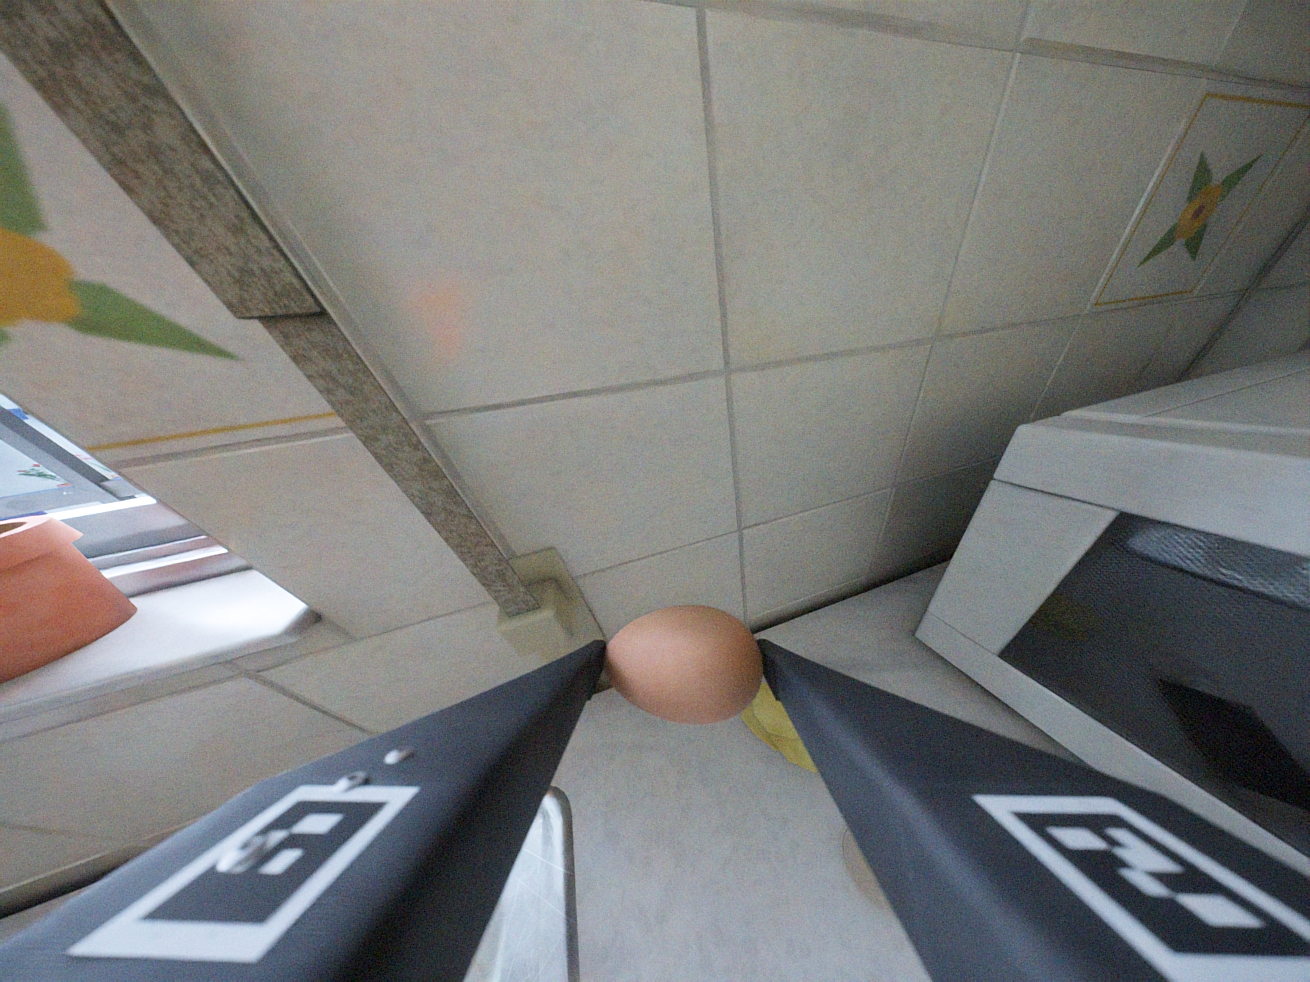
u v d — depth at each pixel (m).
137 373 0.099
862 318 0.171
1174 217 0.208
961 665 0.229
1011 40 0.129
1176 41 0.149
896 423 0.223
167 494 0.116
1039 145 0.154
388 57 0.085
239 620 0.152
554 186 0.107
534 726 0.062
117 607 0.161
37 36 0.054
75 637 0.146
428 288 0.110
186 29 0.074
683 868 0.167
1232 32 0.156
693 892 0.159
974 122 0.139
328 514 0.136
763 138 0.119
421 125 0.092
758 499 0.217
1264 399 0.137
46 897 0.194
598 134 0.105
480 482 0.150
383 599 0.165
